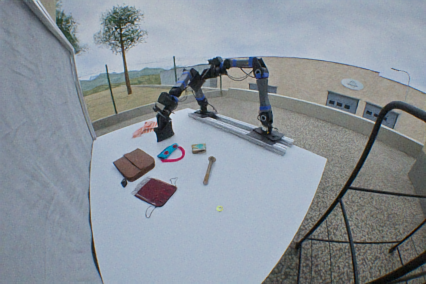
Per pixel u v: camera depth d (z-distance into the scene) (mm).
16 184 102
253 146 810
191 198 499
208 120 1128
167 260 294
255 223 393
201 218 422
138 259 285
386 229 638
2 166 75
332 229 923
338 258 666
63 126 426
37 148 206
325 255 736
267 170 616
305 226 1036
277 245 316
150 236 356
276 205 444
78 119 702
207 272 269
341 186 1360
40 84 246
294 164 636
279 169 614
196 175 613
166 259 297
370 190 426
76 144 563
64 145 391
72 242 207
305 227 1027
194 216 430
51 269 87
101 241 309
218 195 508
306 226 1033
